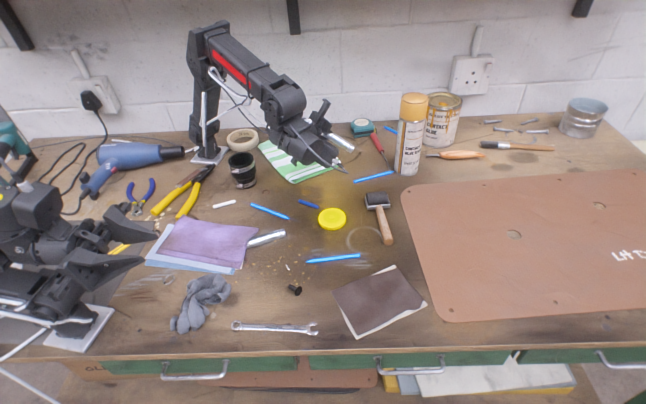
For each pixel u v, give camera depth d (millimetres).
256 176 1023
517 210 859
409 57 1080
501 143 1044
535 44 1055
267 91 655
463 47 1060
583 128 1048
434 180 965
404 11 993
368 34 1034
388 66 1099
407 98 856
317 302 707
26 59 1083
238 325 680
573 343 619
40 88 1146
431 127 1034
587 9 962
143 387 1281
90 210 952
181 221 884
